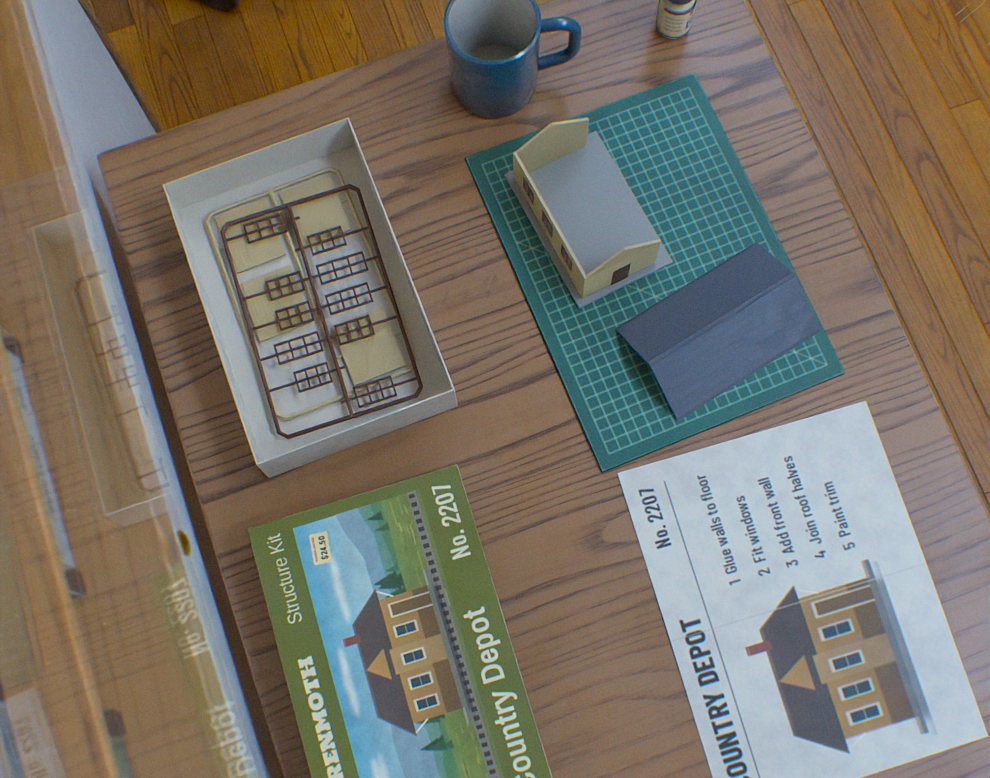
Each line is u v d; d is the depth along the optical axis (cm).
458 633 88.4
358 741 86.6
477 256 99.5
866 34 189.6
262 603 92.8
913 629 91.4
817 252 99.1
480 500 94.5
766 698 90.3
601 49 104.1
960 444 172.8
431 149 102.0
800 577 92.4
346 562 89.9
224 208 100.3
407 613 88.8
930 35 189.4
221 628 94.0
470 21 99.4
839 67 188.1
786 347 96.6
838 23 190.1
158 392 102.1
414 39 190.5
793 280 95.7
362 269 99.3
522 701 87.1
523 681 91.0
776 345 96.3
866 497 94.0
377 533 90.3
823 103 186.6
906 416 95.6
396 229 100.3
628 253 93.1
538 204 96.7
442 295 98.8
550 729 90.1
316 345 97.7
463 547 90.0
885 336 97.3
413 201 100.9
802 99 186.8
